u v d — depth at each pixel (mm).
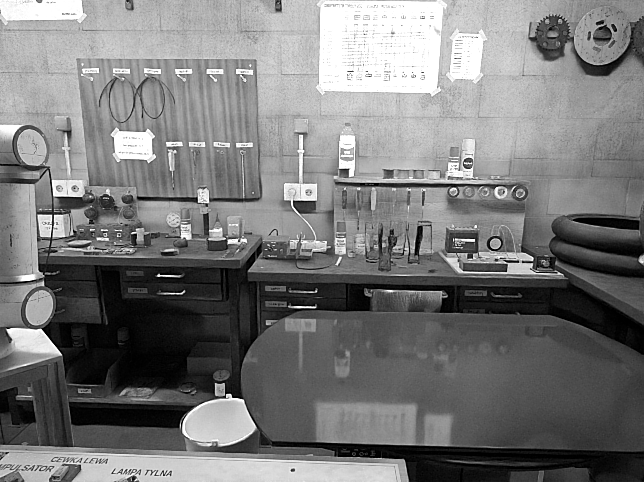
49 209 2266
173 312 2487
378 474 746
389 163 2264
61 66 2220
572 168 2236
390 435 925
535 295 1779
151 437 2046
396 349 1322
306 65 2176
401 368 1208
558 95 2164
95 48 2196
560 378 1165
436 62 2149
